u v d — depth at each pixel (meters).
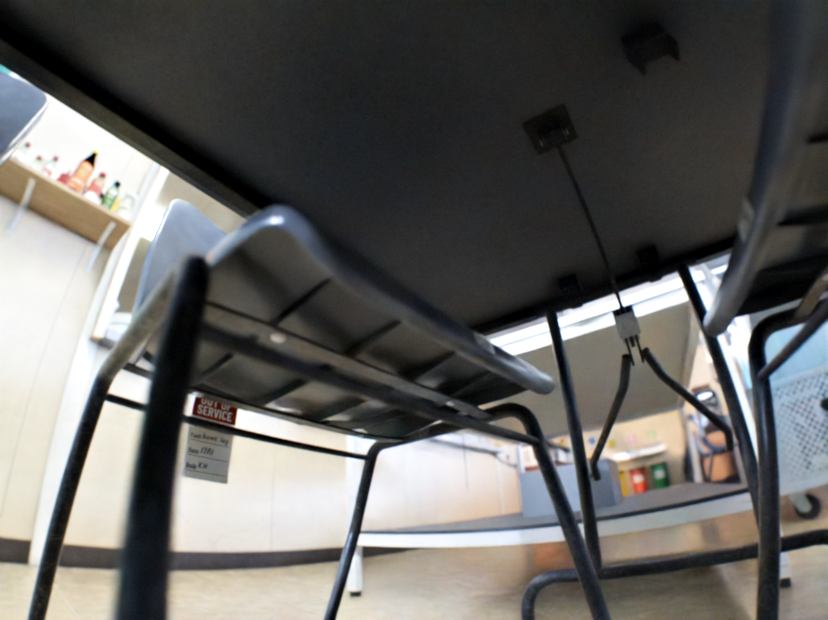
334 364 0.378
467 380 0.493
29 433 1.036
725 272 0.259
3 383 1.007
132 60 0.334
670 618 0.557
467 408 0.521
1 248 1.099
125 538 0.112
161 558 0.113
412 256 0.693
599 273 0.757
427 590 1.175
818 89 0.098
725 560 0.426
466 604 0.947
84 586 0.802
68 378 1.211
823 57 0.087
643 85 0.388
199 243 0.658
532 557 1.696
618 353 1.288
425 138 0.472
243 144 0.460
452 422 0.353
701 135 0.443
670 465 6.584
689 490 1.135
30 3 0.250
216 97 0.395
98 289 1.413
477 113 0.439
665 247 0.678
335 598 0.565
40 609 0.284
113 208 1.474
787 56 0.098
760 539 0.273
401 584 1.303
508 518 1.478
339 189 0.544
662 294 0.925
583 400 1.847
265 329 0.314
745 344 1.293
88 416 0.360
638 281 0.691
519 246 0.675
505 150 0.489
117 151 1.639
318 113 0.431
